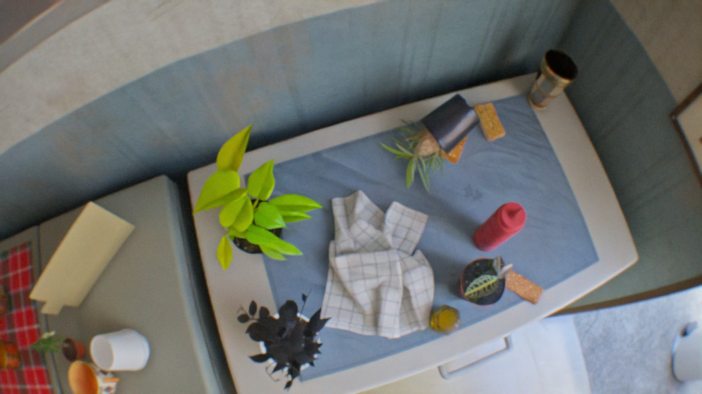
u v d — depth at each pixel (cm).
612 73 74.2
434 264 74.4
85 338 67.1
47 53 44.5
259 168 69.3
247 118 84.3
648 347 134.5
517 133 83.6
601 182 78.7
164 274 72.4
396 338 69.7
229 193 62.9
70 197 84.5
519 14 76.0
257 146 96.9
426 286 70.3
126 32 49.9
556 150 82.0
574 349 139.9
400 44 76.8
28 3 16.8
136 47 53.6
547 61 77.2
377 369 67.7
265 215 66.3
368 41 73.1
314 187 80.8
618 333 139.7
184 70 63.4
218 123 82.2
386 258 70.9
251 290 73.9
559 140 82.8
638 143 72.1
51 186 76.4
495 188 79.3
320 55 72.9
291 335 60.8
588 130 91.5
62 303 63.4
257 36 62.6
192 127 79.9
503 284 65.1
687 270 59.8
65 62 48.4
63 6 16.4
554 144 82.5
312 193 80.4
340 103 91.0
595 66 79.8
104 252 70.2
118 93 61.1
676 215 62.6
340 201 78.7
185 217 85.9
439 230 76.7
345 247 74.3
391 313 68.4
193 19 53.7
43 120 56.7
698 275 55.7
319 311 63.8
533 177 79.8
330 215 78.6
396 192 79.8
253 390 66.7
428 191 79.6
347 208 78.6
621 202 83.9
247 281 74.5
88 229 62.1
